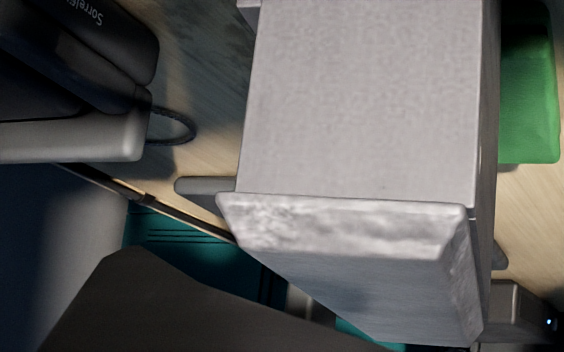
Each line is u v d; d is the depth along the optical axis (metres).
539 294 0.780
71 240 2.273
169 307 0.056
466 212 0.089
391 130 0.094
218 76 0.340
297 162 0.096
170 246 2.253
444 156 0.092
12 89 0.268
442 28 0.096
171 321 0.050
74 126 0.299
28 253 2.122
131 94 0.286
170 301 0.058
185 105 0.379
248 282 2.103
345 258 0.093
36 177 2.158
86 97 0.274
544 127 0.292
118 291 0.064
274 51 0.101
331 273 0.104
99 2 0.268
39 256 2.158
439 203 0.088
